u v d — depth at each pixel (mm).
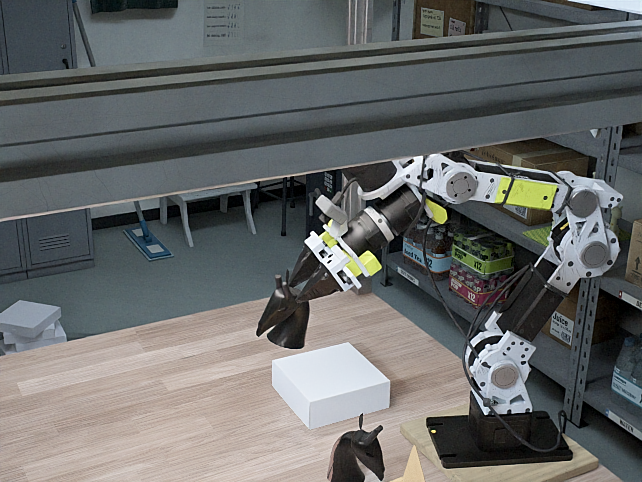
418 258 3808
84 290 3940
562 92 409
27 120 290
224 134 335
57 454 1453
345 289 1236
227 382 1662
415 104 372
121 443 1484
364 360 1635
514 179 1263
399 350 1781
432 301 3897
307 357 1641
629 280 2799
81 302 3833
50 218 3974
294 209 4896
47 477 1399
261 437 1505
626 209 3317
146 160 315
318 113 352
